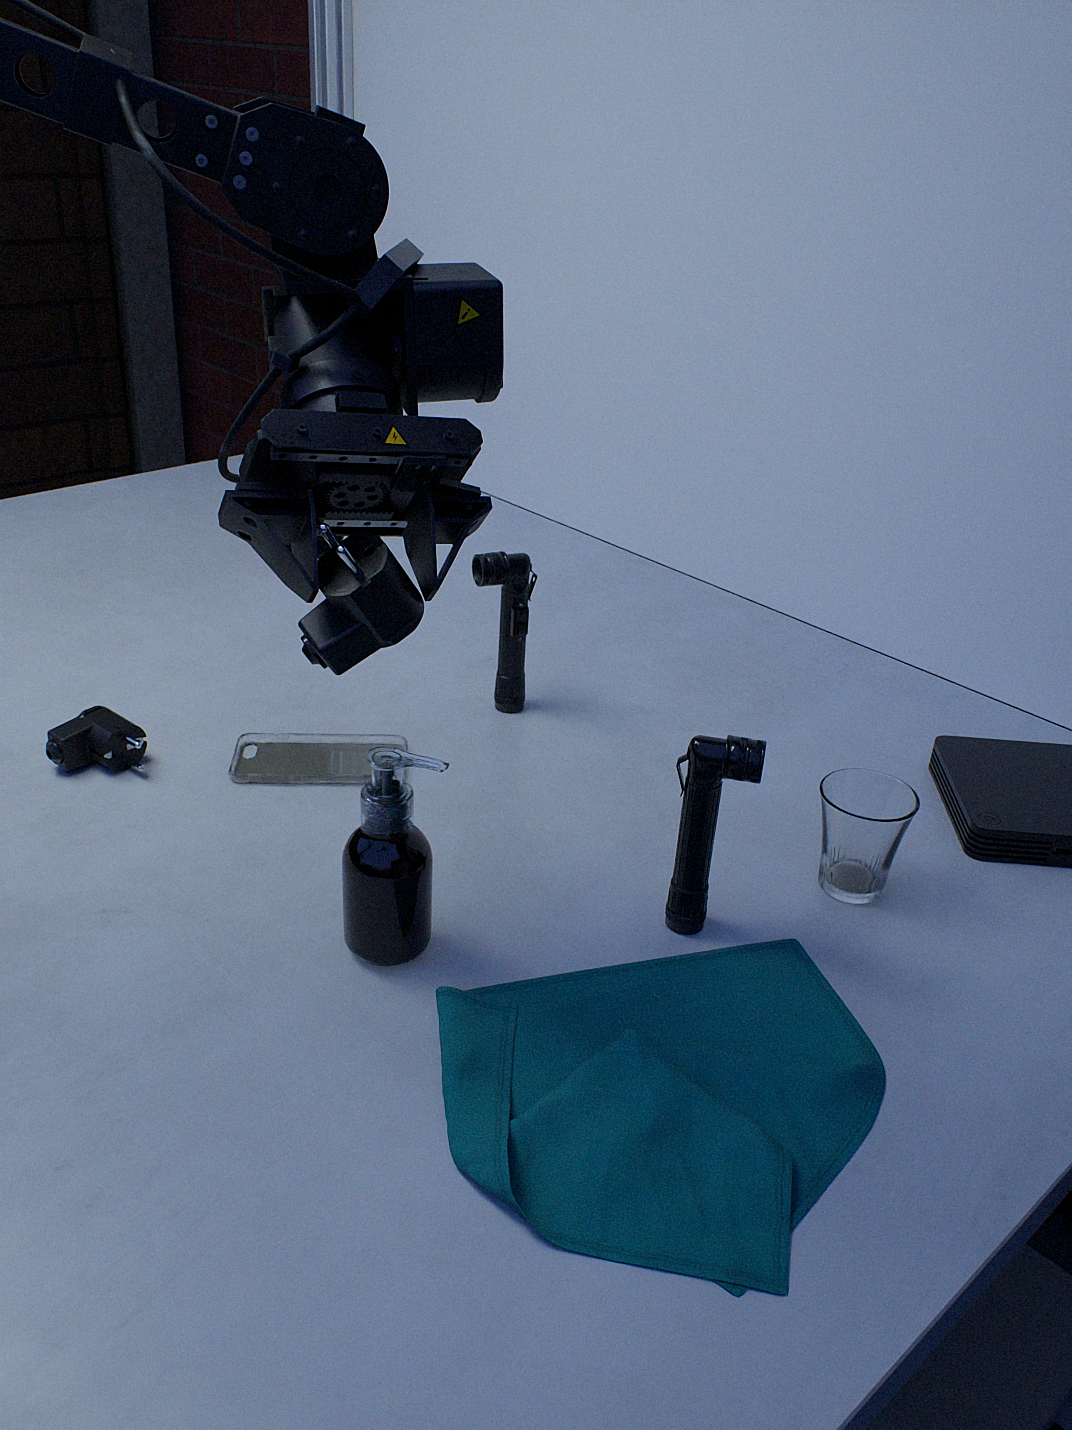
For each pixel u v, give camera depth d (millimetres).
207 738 1045
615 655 1230
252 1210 632
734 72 1194
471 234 1522
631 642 1258
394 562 615
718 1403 555
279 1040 738
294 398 633
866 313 1168
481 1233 627
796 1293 606
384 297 660
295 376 635
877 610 1256
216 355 2575
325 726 1073
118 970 785
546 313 1469
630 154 1312
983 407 1112
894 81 1083
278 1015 757
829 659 1248
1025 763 1023
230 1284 594
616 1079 706
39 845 898
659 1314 592
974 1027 781
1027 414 1084
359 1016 760
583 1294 599
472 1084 705
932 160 1079
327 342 637
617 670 1200
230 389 2573
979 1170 680
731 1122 686
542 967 809
